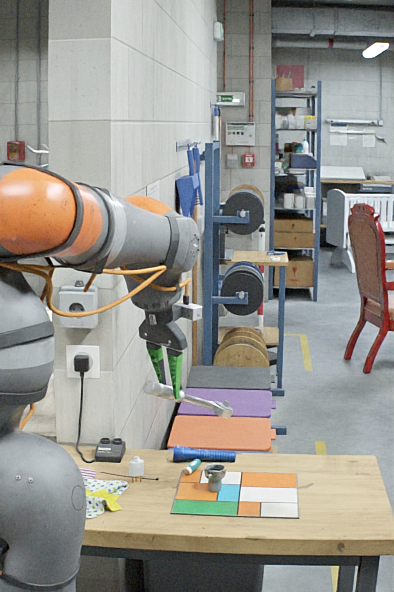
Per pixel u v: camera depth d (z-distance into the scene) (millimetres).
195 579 2220
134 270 1392
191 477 1893
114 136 1983
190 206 3582
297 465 1966
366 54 9479
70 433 2089
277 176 9419
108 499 1763
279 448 4162
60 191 1130
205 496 1792
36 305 1194
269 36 7104
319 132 7327
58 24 1891
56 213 1121
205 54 4830
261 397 3361
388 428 4412
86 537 1644
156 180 2774
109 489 1797
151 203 1507
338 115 10611
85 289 1404
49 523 1180
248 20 7092
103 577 2166
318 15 7930
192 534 1624
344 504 1749
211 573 2212
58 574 1218
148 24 2480
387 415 4615
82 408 2072
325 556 1652
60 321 1975
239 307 4283
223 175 7386
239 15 7091
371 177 10681
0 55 7354
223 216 4158
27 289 1212
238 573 2206
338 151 10703
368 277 5463
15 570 1205
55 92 1924
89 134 1937
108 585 2169
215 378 3614
